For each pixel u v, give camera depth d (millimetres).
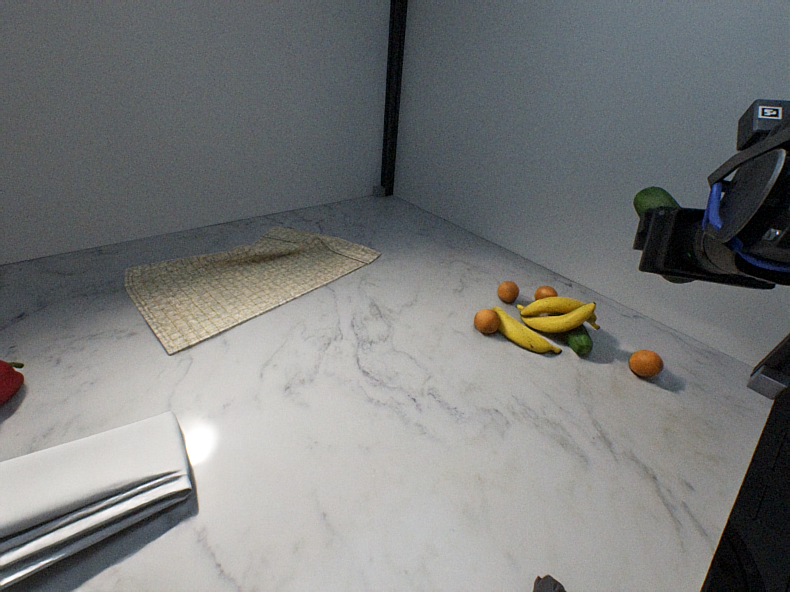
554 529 397
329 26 972
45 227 815
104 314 673
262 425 489
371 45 1072
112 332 632
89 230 870
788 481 1345
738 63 546
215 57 851
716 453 490
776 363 589
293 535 378
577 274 865
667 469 466
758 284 316
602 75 696
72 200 821
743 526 1199
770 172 180
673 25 592
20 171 744
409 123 1186
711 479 457
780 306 591
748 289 617
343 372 580
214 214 1037
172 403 511
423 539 382
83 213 845
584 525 402
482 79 914
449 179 1116
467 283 843
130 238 934
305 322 685
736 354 658
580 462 468
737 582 1063
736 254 245
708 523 411
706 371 629
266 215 1136
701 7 560
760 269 240
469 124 990
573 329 653
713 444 502
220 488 415
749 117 292
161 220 958
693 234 309
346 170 1242
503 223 998
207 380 551
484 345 656
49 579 336
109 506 366
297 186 1156
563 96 767
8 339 603
